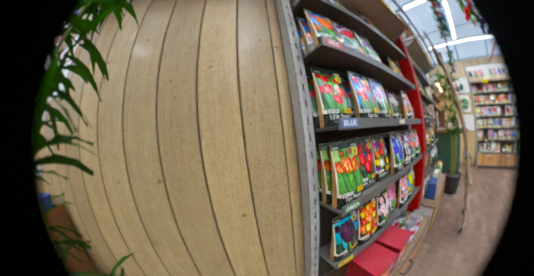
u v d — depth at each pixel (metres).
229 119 0.388
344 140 0.465
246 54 0.401
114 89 0.242
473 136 1.154
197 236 0.347
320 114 0.403
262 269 0.421
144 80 0.286
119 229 0.240
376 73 0.508
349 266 0.414
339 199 0.369
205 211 0.361
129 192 0.271
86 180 0.190
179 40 0.318
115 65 0.231
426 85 1.101
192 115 0.350
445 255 0.357
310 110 0.424
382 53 0.667
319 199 0.447
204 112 0.362
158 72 0.306
